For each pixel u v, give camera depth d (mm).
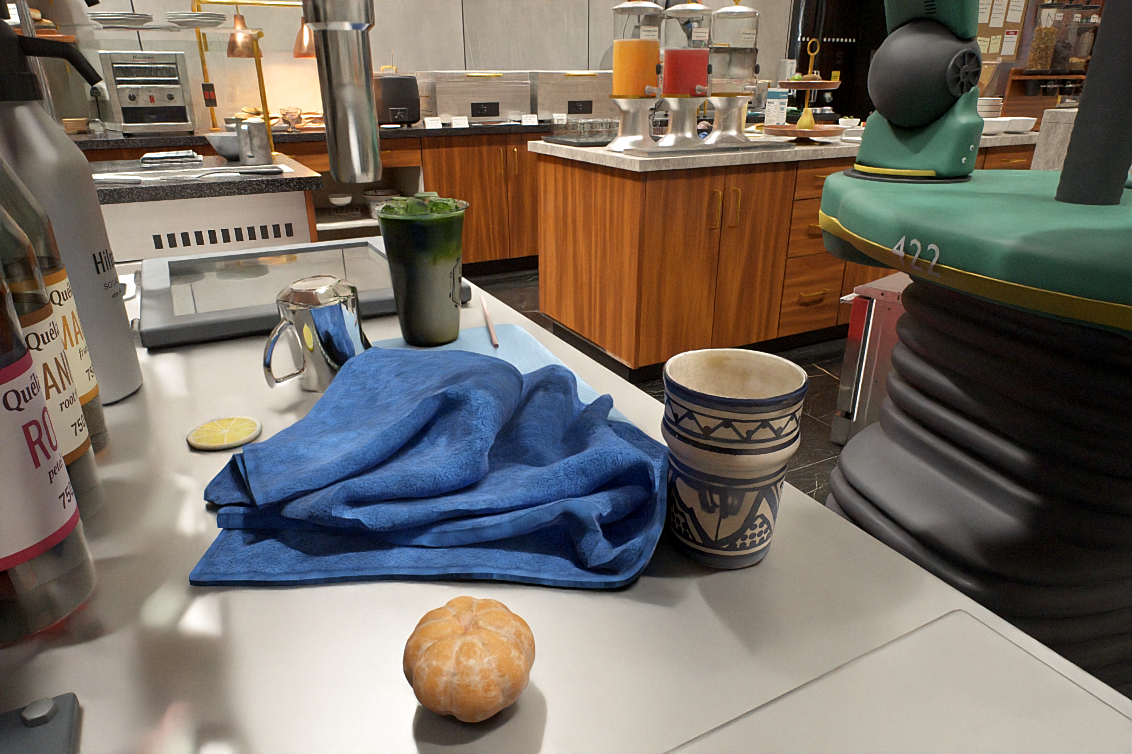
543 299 3465
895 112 772
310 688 343
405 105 4138
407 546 440
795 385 411
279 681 347
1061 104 7114
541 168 3230
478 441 462
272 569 419
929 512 710
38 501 361
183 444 572
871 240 684
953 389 722
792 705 301
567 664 357
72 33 3759
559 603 398
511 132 4274
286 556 430
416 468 450
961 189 730
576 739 316
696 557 427
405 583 414
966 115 744
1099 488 608
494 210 4428
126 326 648
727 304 2968
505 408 505
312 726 323
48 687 344
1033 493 658
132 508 487
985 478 697
